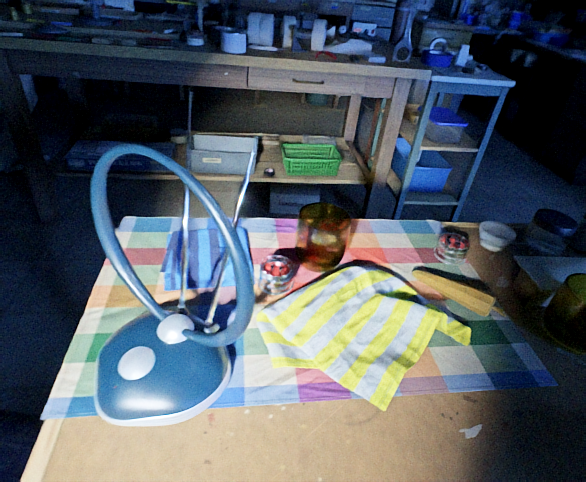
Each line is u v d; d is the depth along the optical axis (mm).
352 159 2270
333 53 1743
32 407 1160
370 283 567
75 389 411
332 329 487
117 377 389
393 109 1779
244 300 323
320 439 395
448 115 1982
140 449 371
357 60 1627
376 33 3344
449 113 2011
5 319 1402
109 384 387
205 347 427
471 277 628
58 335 1370
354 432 405
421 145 1894
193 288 545
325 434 400
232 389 429
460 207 2126
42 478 344
